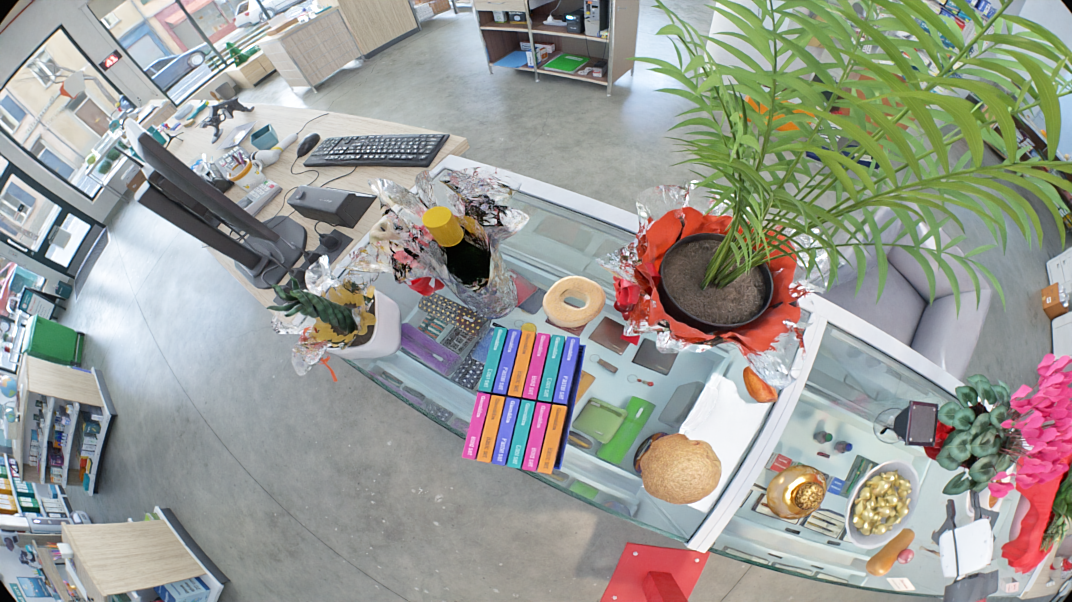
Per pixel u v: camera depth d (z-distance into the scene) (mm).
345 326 536
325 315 480
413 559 1212
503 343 453
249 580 1111
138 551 737
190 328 1818
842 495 733
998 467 228
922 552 424
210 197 404
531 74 2482
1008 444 227
